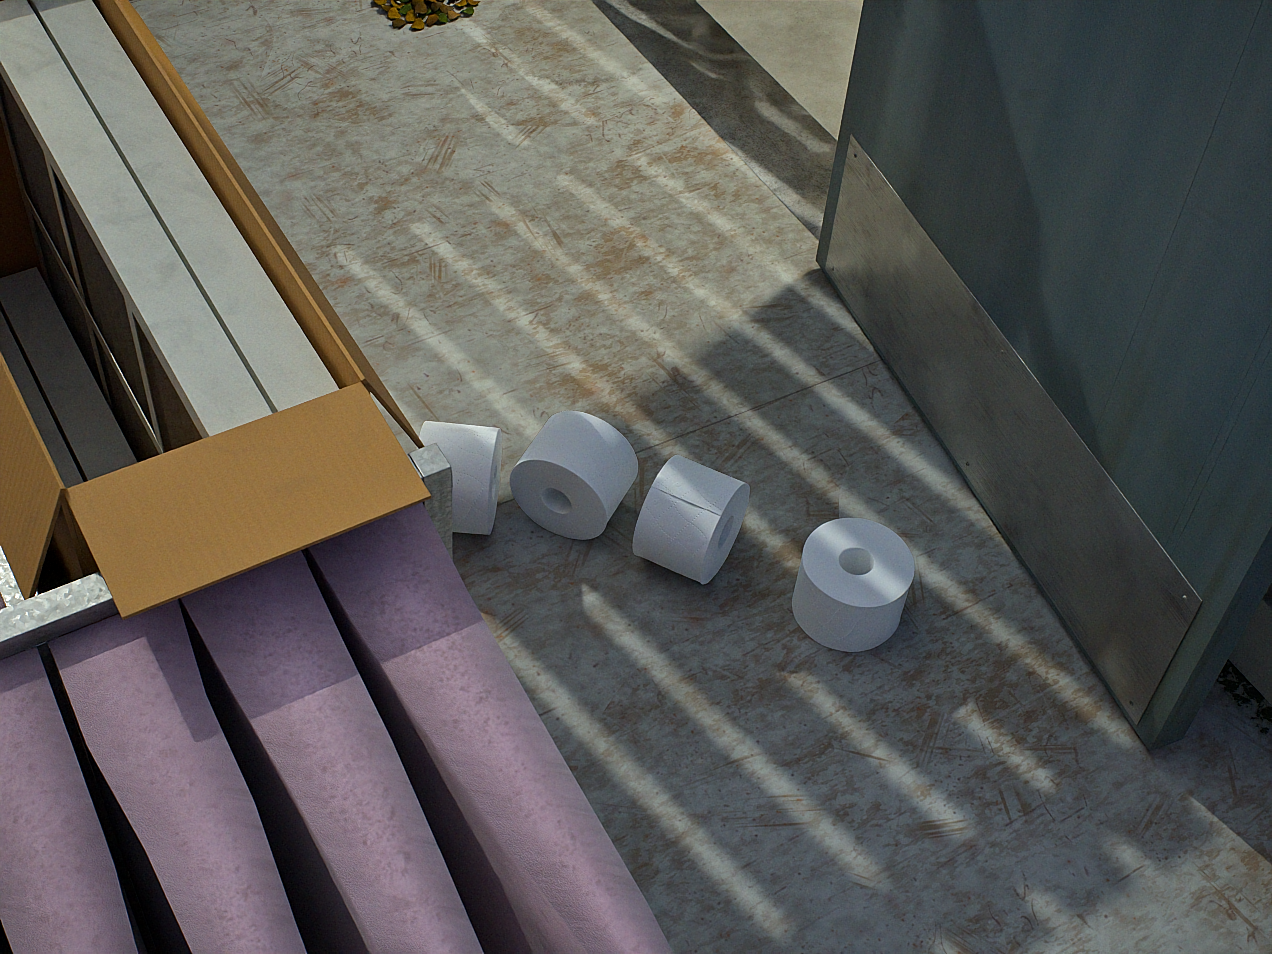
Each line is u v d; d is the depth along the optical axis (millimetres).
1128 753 1936
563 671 1965
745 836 1840
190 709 1072
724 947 1754
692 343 2324
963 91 1937
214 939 984
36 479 1125
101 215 1322
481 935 1192
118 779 1038
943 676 1991
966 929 1783
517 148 2573
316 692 1087
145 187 1347
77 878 998
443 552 1162
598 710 1933
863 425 2243
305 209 2456
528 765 1071
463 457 1997
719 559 2049
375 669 1133
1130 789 1905
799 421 2241
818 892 1801
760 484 2166
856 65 2161
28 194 1632
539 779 1066
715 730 1925
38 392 1608
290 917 997
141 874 1156
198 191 1347
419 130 2588
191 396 1205
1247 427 1612
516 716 1090
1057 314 1873
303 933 1305
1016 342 1970
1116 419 1817
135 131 1391
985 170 1936
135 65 1470
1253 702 1991
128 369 1455
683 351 2313
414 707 1087
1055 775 1911
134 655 1093
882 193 2182
